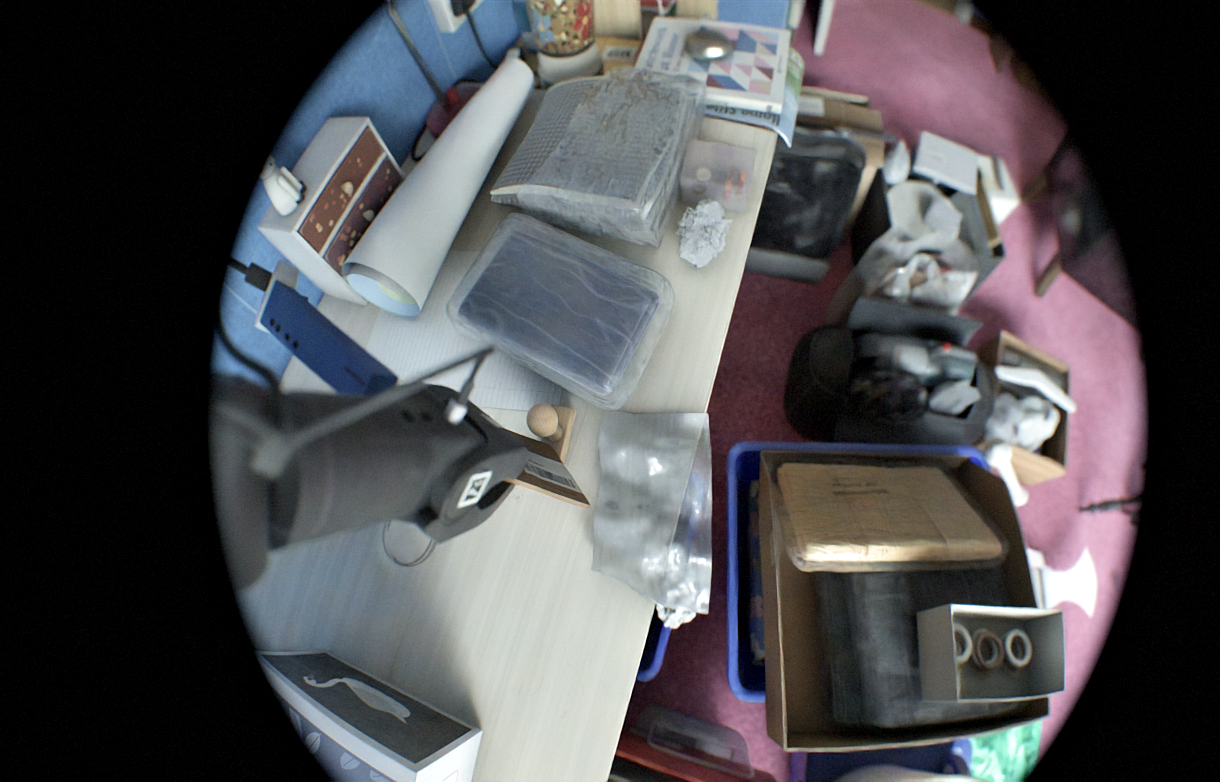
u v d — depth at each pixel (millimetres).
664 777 721
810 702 642
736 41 691
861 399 964
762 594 717
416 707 379
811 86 1726
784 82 650
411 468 213
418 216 483
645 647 931
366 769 274
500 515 461
